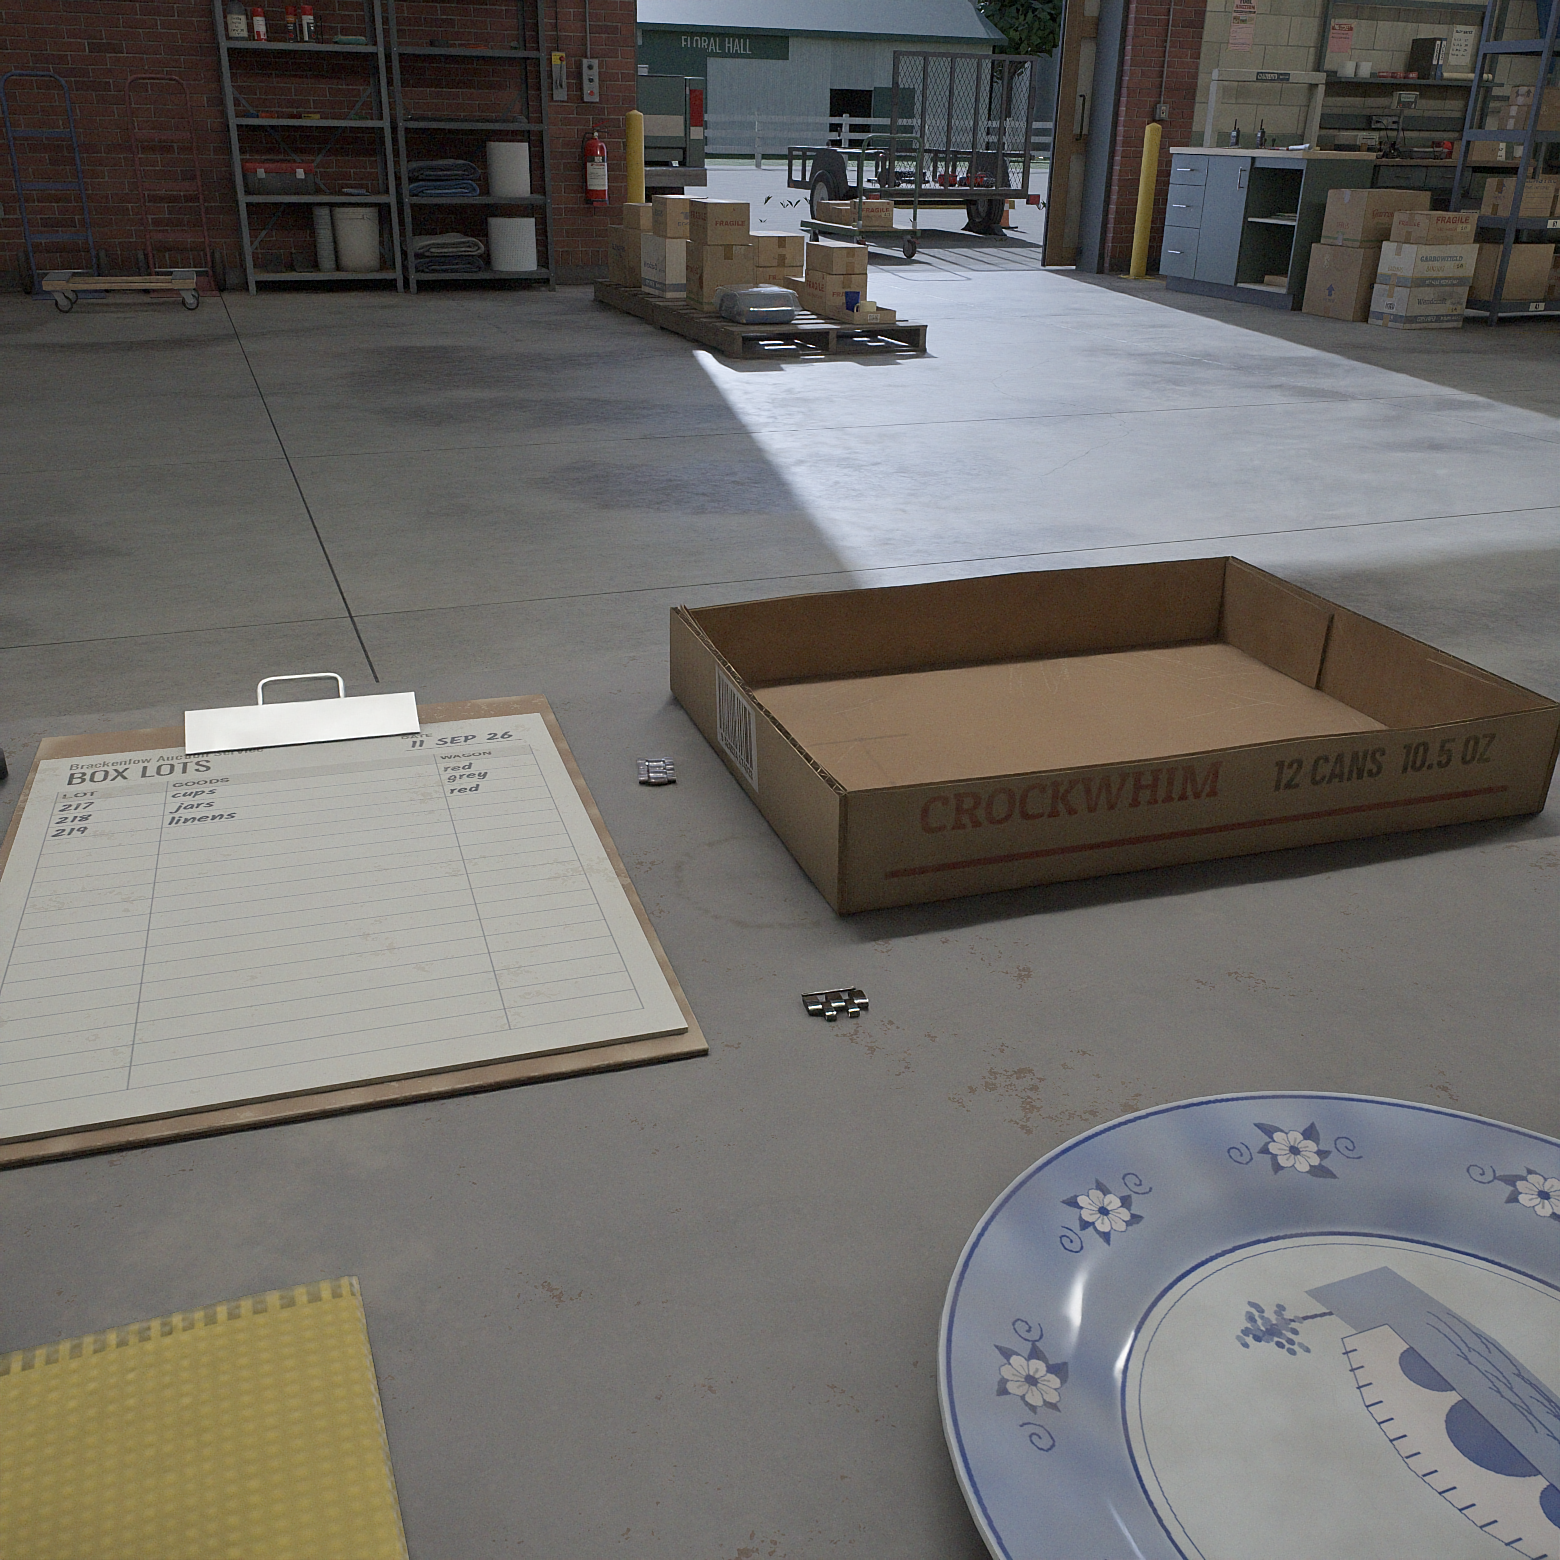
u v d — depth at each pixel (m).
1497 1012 0.487
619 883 0.547
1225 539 4.008
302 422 5.273
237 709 0.668
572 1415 0.328
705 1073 0.447
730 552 3.786
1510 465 4.999
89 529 3.869
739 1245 0.379
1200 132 11.207
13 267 8.811
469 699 0.731
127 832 0.577
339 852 0.565
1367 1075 0.453
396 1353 0.343
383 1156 0.408
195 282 9.002
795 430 5.326
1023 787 0.539
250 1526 0.296
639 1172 0.404
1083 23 10.984
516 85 9.433
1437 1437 0.319
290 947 0.500
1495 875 0.578
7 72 8.292
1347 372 6.903
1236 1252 0.371
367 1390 0.330
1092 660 0.791
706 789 0.638
